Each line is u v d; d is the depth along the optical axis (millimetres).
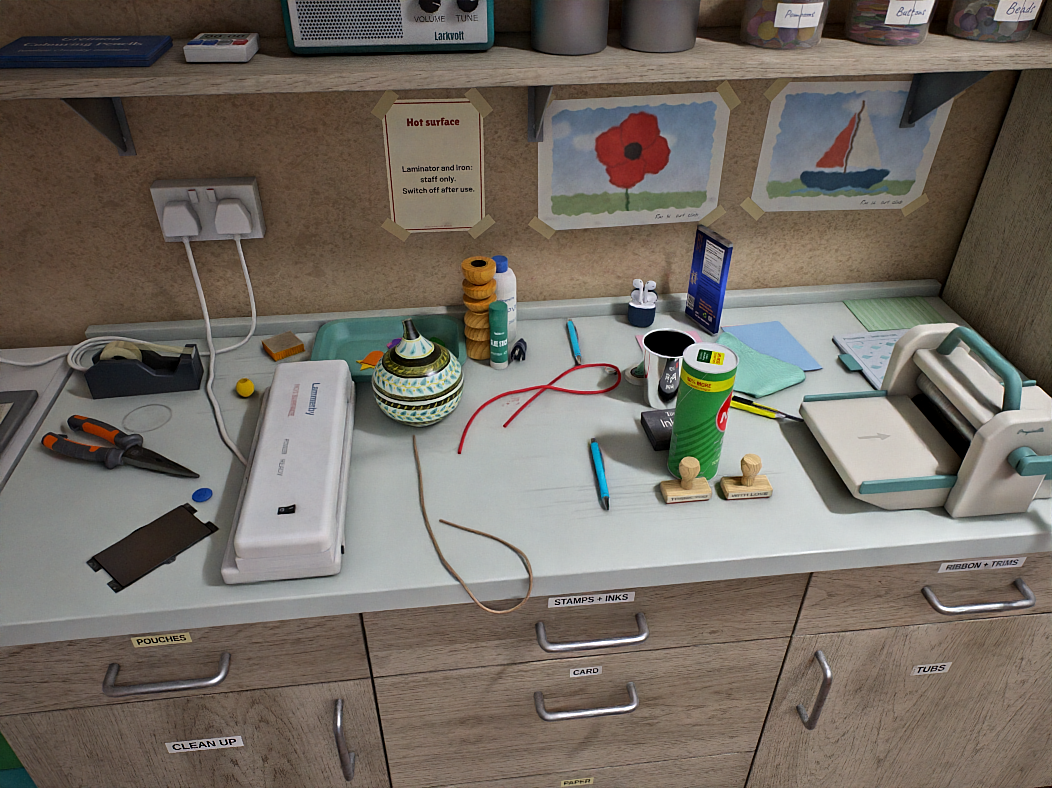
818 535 978
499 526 988
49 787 1084
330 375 1128
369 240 1299
